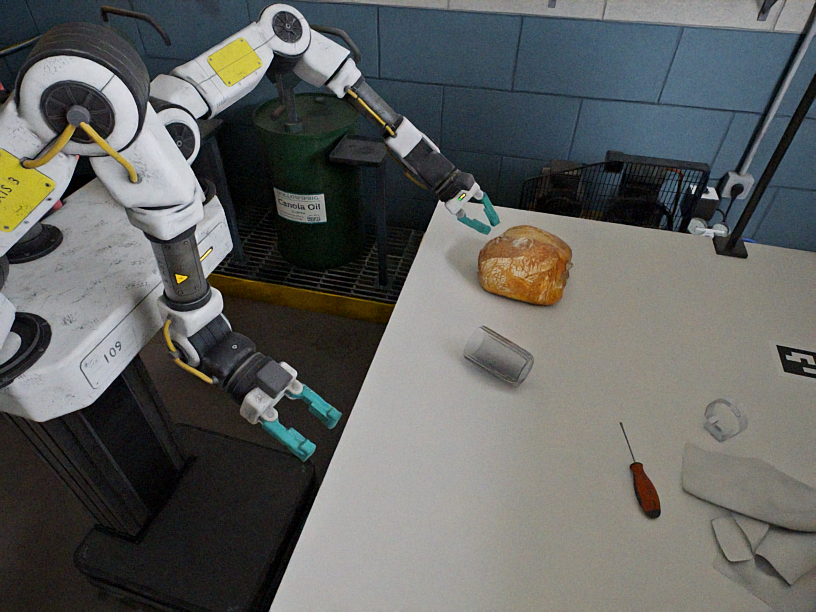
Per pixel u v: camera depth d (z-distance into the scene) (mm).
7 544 1429
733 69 1676
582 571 649
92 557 1165
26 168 435
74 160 454
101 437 1018
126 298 664
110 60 409
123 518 1131
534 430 800
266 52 831
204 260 798
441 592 630
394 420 813
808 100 918
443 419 815
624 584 638
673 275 1079
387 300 1992
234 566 1152
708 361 905
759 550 650
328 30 1491
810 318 985
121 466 1091
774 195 1902
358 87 922
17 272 702
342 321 2077
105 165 458
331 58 890
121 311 653
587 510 707
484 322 975
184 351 631
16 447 1653
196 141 785
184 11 1994
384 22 1842
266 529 1212
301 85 2074
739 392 855
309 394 672
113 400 1030
